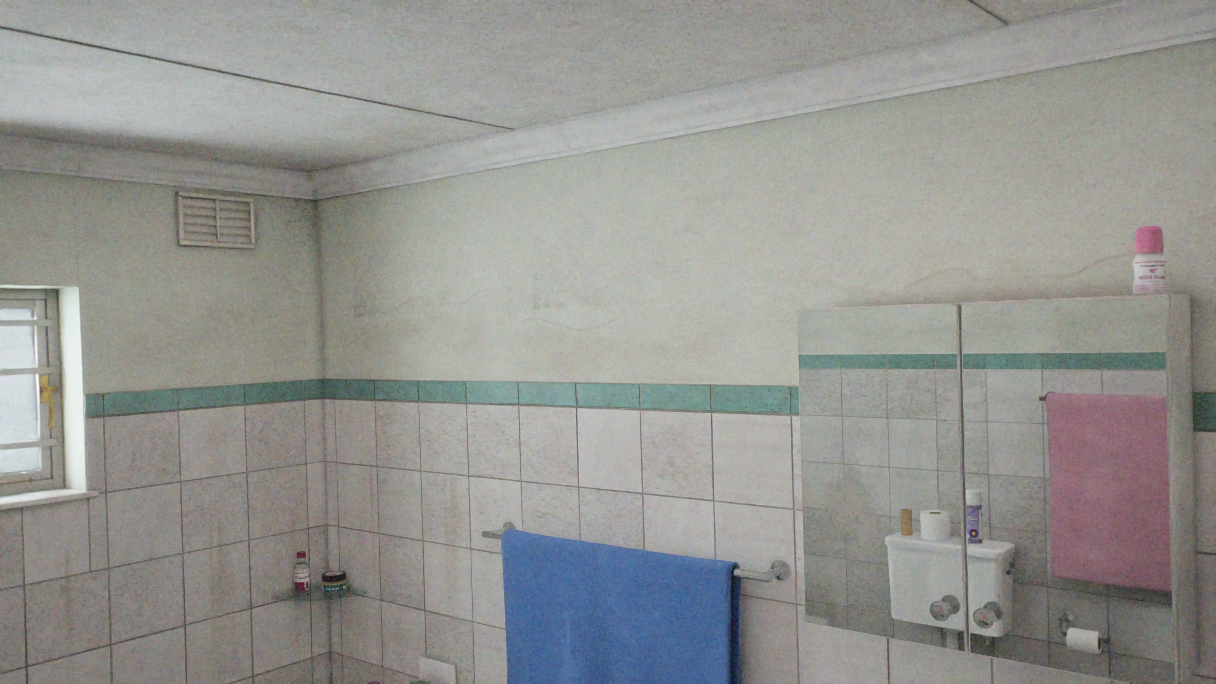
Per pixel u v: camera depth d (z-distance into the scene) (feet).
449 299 9.132
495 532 8.441
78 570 8.518
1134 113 5.542
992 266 6.044
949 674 6.270
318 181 10.102
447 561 9.225
